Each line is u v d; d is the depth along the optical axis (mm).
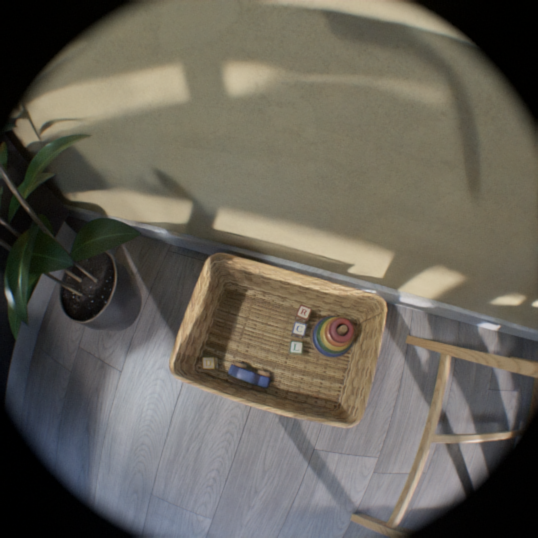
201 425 603
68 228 771
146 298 740
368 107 260
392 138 287
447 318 705
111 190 618
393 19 146
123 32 202
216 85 285
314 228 537
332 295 631
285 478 543
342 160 353
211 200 548
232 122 342
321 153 354
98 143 439
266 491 526
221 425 605
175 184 525
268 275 630
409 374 646
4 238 461
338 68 225
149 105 332
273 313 718
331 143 331
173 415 611
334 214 475
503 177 250
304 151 360
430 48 158
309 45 207
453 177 298
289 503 508
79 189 660
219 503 505
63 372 635
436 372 642
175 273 771
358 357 610
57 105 333
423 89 207
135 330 702
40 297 683
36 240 332
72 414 581
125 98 320
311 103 281
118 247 809
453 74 172
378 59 197
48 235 335
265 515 491
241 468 555
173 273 771
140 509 470
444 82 186
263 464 561
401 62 189
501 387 594
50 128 401
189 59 249
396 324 705
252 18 187
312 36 195
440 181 315
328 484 530
